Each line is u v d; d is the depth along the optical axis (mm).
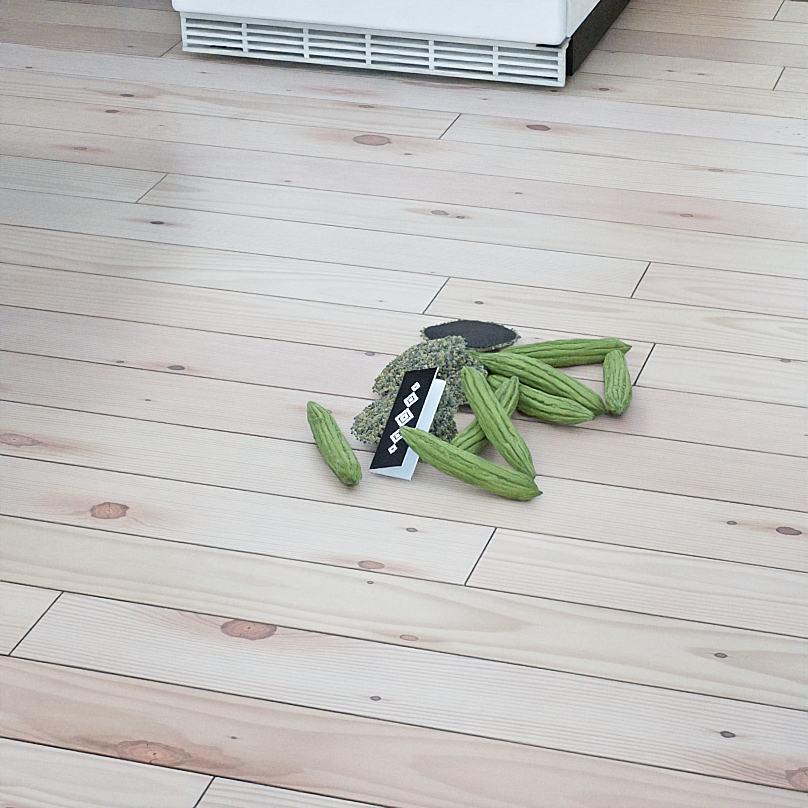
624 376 2985
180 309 3252
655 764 2272
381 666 2429
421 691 2387
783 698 2376
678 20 4479
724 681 2404
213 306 3261
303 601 2547
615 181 3701
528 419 2945
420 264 3397
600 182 3697
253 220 3552
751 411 2965
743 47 4327
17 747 2298
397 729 2326
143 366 3085
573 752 2293
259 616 2519
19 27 4439
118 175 3725
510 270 3377
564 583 2581
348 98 4065
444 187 3677
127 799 2220
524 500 2748
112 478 2803
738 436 2902
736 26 4445
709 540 2668
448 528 2693
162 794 2227
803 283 3334
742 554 2639
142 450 2868
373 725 2332
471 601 2547
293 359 3105
